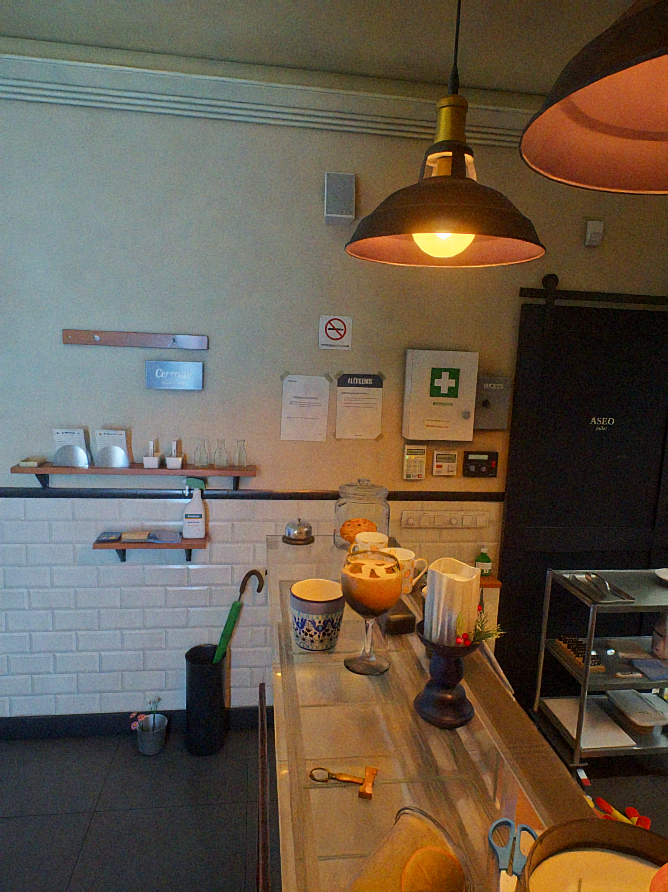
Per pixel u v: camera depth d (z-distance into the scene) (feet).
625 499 9.537
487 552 9.529
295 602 3.391
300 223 8.326
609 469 9.413
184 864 6.917
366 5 6.476
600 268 9.027
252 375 8.574
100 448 8.167
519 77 7.974
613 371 9.154
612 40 1.341
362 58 7.643
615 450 9.374
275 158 8.144
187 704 8.740
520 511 9.284
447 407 8.608
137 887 6.599
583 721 8.170
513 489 9.208
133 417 8.441
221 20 6.897
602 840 1.625
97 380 8.294
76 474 8.461
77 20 7.029
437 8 6.476
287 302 8.476
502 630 9.578
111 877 6.708
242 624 9.161
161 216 8.065
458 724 2.765
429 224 3.032
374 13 6.622
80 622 8.811
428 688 2.865
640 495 9.562
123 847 7.114
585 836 1.622
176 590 8.933
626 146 2.057
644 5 1.345
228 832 7.401
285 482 8.895
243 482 8.808
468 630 2.731
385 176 8.380
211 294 8.317
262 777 4.647
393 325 8.736
